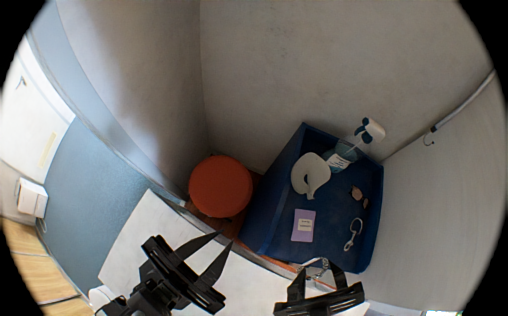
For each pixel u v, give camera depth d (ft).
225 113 2.640
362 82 1.290
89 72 0.527
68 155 3.333
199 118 2.669
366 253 1.471
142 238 1.461
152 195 1.668
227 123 2.877
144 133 1.398
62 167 3.118
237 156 3.942
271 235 1.388
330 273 2.003
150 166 1.662
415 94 1.010
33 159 1.901
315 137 1.957
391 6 0.512
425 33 0.477
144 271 1.291
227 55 1.632
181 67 1.494
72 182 3.101
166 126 1.768
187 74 1.681
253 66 1.672
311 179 1.797
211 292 0.663
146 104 1.249
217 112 2.689
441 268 0.442
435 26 0.340
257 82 1.865
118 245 1.346
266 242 1.361
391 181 1.678
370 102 1.430
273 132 2.633
